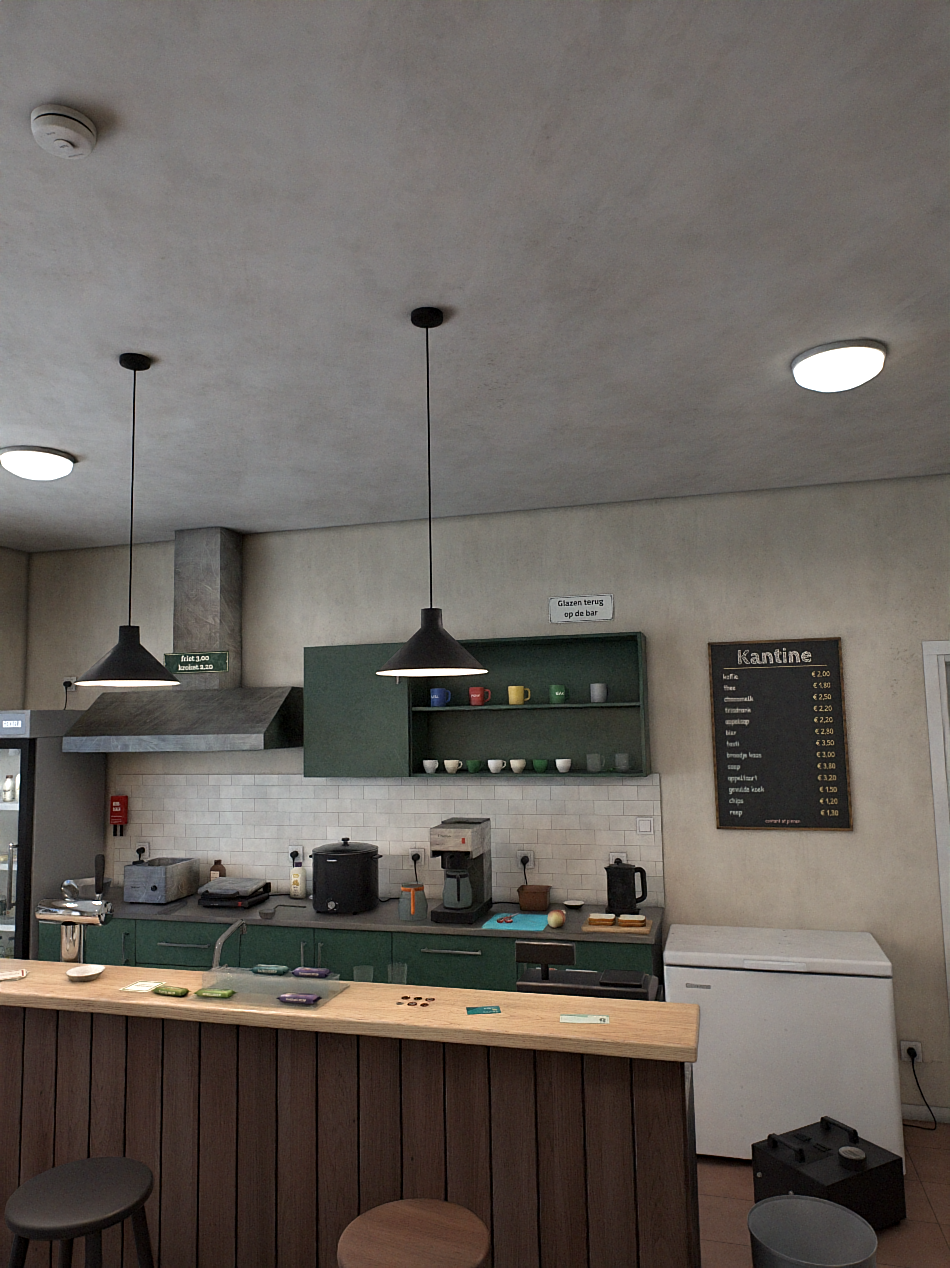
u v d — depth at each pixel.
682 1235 2.098
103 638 5.403
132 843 5.200
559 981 2.506
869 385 3.031
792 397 3.131
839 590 4.266
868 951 3.653
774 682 4.297
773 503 4.390
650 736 4.447
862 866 4.124
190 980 2.533
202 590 4.967
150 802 5.193
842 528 4.289
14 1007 2.670
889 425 3.457
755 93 1.596
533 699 4.624
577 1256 2.159
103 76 1.523
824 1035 3.526
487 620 4.740
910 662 4.150
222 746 4.480
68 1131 2.579
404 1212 1.978
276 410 3.157
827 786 4.187
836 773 4.181
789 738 4.253
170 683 2.706
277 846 4.943
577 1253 2.159
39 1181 2.144
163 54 1.475
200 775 5.119
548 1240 2.181
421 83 1.554
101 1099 2.559
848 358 2.671
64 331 2.496
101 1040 2.577
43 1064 2.623
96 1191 2.097
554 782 4.549
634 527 4.569
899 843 4.091
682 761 4.392
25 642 5.551
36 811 4.718
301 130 1.671
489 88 1.570
